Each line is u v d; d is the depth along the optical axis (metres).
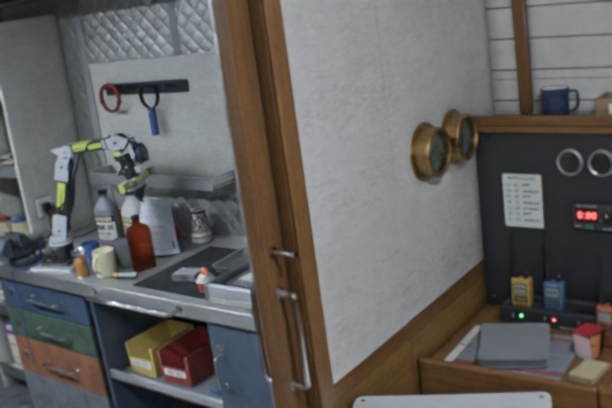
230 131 1.661
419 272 2.108
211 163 3.185
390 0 1.926
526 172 2.266
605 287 2.220
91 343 3.002
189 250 3.129
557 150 2.192
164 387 2.845
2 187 4.034
